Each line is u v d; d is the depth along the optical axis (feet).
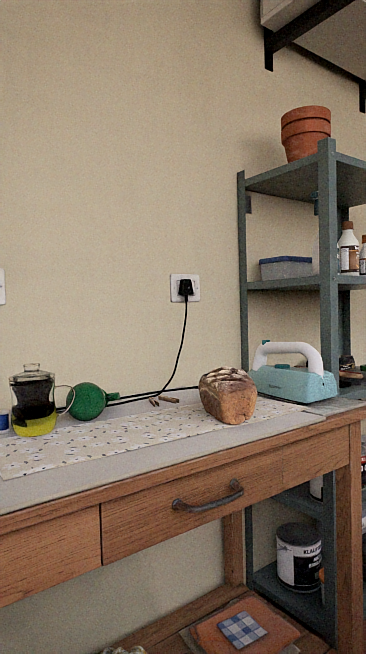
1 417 2.757
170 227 4.205
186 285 4.175
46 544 1.899
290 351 3.544
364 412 3.228
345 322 5.908
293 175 4.279
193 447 2.386
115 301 3.858
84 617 3.722
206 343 4.500
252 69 4.846
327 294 3.848
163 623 3.974
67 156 3.573
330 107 5.726
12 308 3.328
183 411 3.204
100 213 3.759
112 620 3.885
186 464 2.227
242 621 3.720
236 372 2.870
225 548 4.542
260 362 3.823
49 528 1.906
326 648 3.633
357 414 3.172
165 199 4.166
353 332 6.125
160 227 4.135
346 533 3.350
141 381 4.032
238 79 4.720
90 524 2.023
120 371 3.898
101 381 3.787
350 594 3.346
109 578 3.861
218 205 4.572
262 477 2.714
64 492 1.852
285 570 4.641
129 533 2.143
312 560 4.563
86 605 3.732
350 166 4.048
